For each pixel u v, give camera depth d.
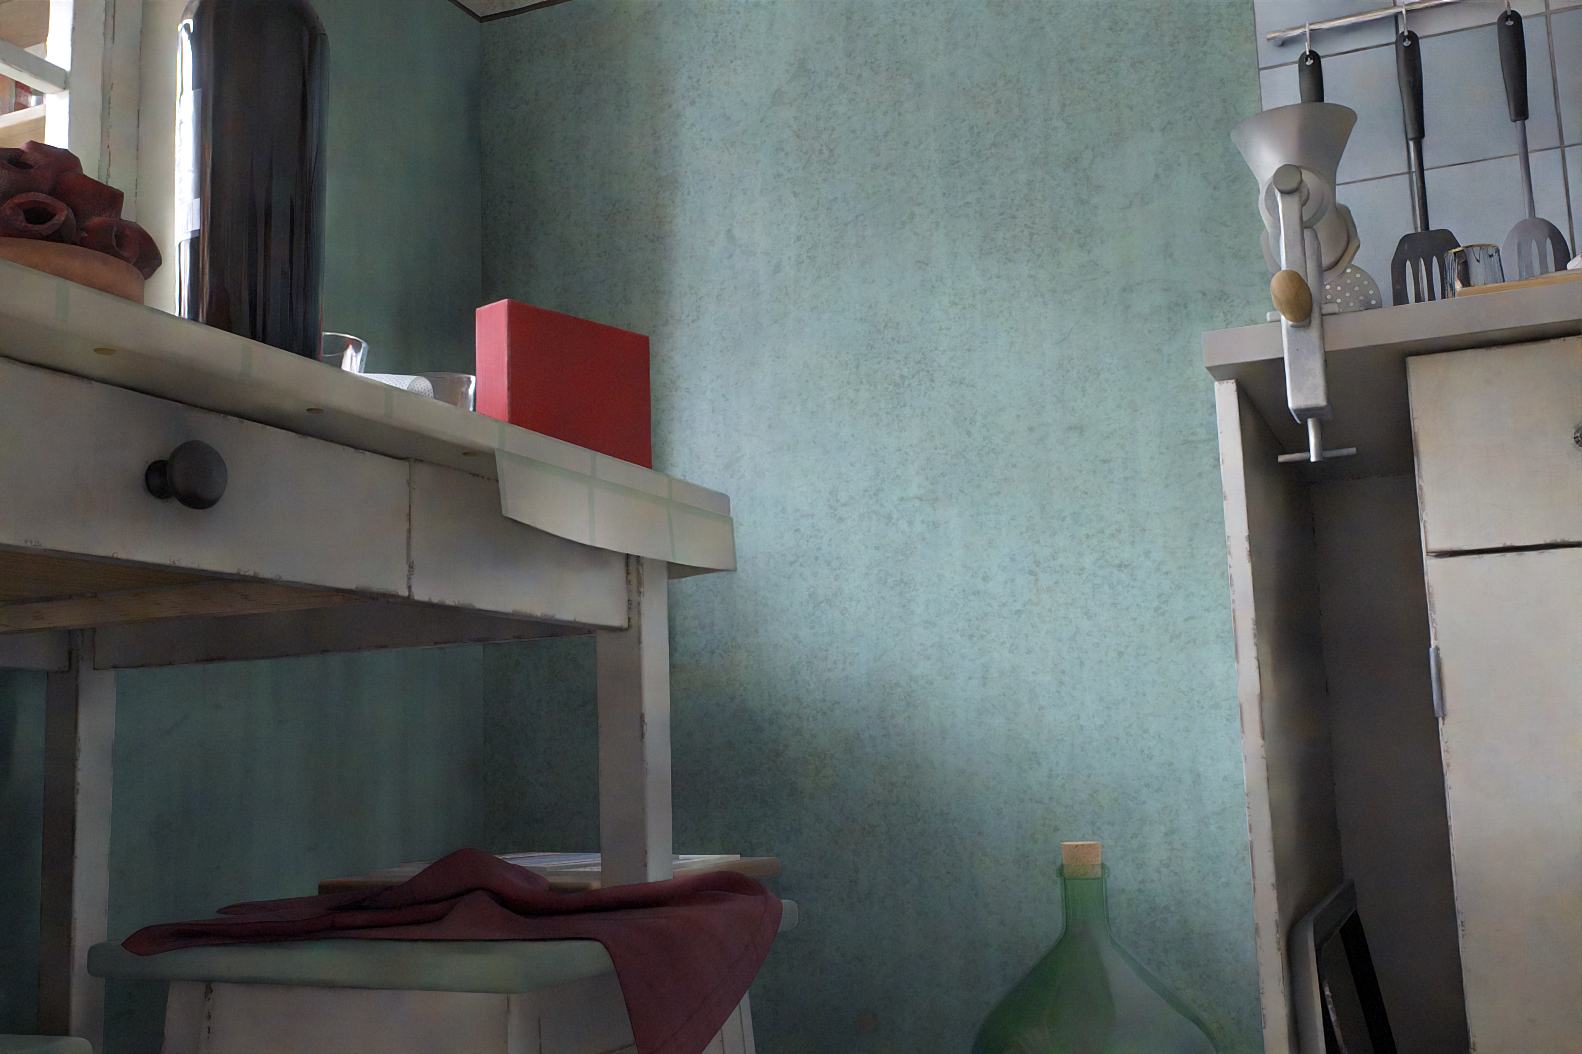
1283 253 1.168
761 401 2.034
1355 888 1.672
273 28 0.852
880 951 1.880
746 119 2.095
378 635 1.308
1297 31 1.779
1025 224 1.919
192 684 1.667
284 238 0.842
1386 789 1.672
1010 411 1.898
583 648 2.095
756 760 1.975
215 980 0.893
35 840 1.471
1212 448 1.796
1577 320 1.110
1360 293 1.685
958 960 1.841
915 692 1.902
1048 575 1.854
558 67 2.228
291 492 0.867
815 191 2.040
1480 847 1.115
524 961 0.804
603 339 1.215
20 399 0.709
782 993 1.923
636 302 2.129
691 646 2.031
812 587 1.973
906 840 1.884
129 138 1.920
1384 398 1.337
